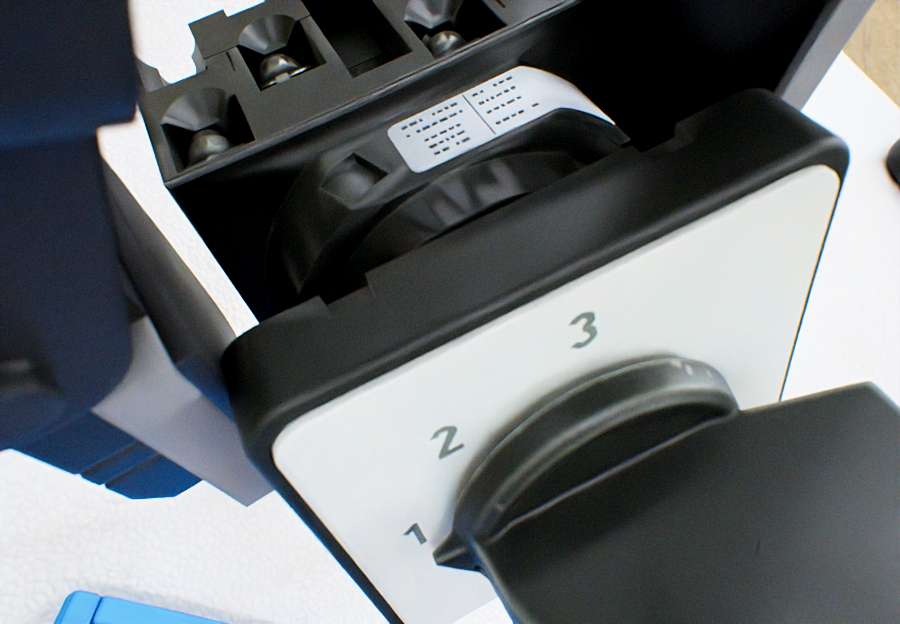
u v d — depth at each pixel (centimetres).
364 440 5.2
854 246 33.5
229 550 13.5
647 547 5.6
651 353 6.0
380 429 5.2
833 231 32.8
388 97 7.0
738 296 6.0
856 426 5.9
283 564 14.0
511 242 5.2
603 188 5.3
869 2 5.9
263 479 7.0
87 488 12.5
